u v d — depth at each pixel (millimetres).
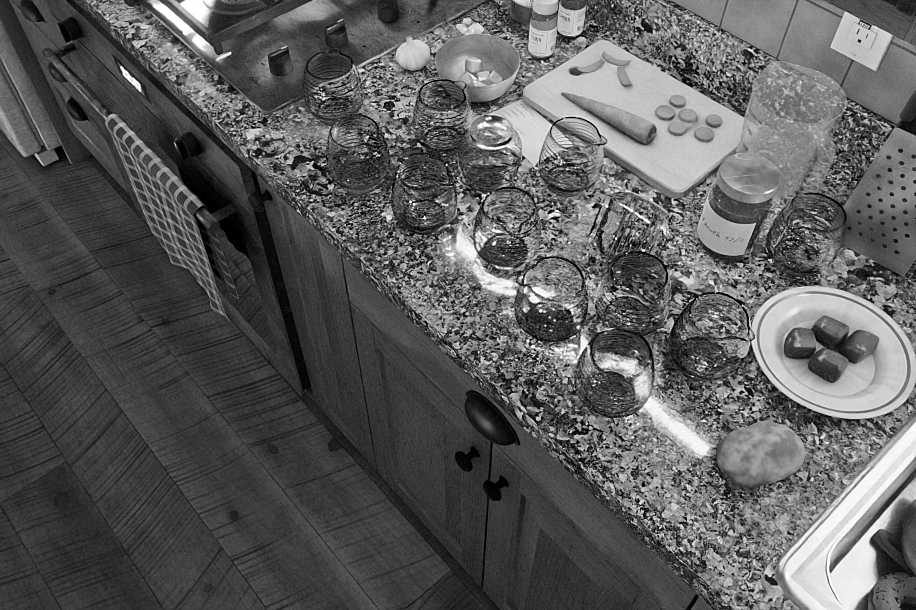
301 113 1307
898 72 1095
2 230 2392
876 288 1094
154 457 1957
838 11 1114
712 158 1218
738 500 915
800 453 900
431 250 1135
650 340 1044
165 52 1401
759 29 1221
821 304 1055
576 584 1228
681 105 1283
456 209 1181
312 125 1290
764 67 1235
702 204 1187
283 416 2022
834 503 909
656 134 1250
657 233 1055
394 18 1439
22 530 1849
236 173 1357
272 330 1756
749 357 1028
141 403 2045
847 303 1054
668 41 1349
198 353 2134
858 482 924
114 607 1747
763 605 846
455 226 1161
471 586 1773
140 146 1552
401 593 1764
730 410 983
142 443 1979
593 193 1200
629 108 1286
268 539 1836
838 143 1208
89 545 1828
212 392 2064
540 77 1361
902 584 1020
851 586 1055
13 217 2423
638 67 1347
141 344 2151
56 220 2415
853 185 1209
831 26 1133
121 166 2061
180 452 1964
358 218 1171
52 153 2525
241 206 1437
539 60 1388
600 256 1128
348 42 1408
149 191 1639
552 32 1347
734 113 1278
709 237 1103
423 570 1793
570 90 1312
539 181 1215
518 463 1146
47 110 2396
